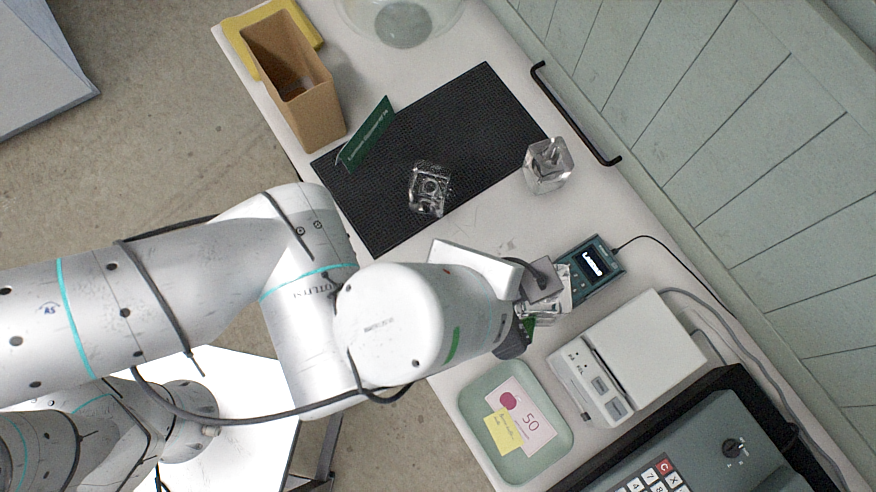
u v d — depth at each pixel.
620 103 1.044
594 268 1.058
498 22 1.276
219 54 2.277
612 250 1.104
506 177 1.160
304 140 1.104
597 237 1.090
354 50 1.243
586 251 1.068
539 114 1.207
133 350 0.454
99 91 2.208
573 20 1.034
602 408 0.897
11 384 0.414
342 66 1.230
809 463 0.911
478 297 0.515
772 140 0.781
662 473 0.843
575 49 1.078
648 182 1.094
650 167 1.069
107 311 0.436
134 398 0.868
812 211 0.786
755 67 0.742
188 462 1.099
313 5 1.277
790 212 0.822
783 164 0.787
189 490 1.084
